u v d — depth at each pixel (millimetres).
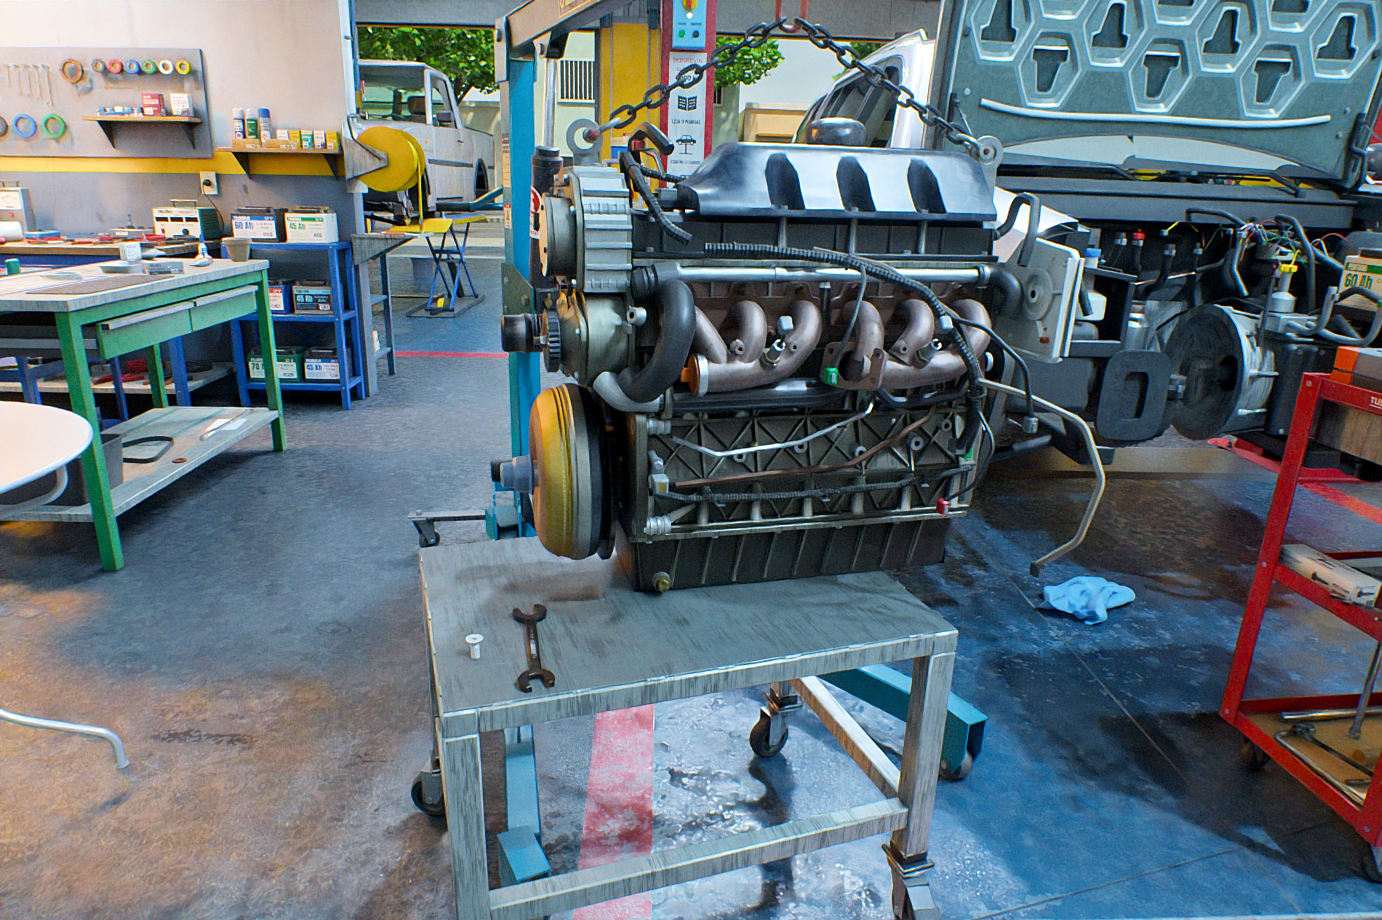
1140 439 2158
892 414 1466
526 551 1594
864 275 1210
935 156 1375
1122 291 2103
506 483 1402
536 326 1446
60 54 4484
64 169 4673
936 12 13049
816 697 1764
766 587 1478
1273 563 1807
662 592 1449
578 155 1337
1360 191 2985
